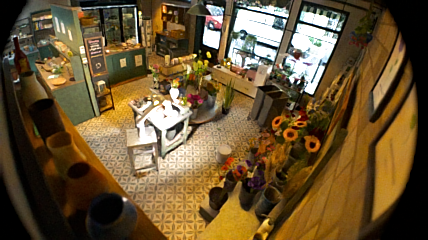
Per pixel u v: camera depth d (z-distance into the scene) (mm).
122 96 4568
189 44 6641
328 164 1141
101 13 5181
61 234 355
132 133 2630
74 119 3453
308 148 1757
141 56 5119
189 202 2567
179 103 2950
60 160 635
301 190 1269
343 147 987
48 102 780
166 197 2586
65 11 2796
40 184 439
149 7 7088
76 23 2707
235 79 5306
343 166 792
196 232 2245
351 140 894
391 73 654
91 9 4909
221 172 2956
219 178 2951
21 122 612
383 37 1264
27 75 932
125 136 3463
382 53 1084
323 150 1765
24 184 472
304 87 4456
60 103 3107
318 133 2041
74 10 2589
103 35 5555
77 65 3050
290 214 1441
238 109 4688
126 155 3103
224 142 3642
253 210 1870
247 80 5117
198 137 3673
